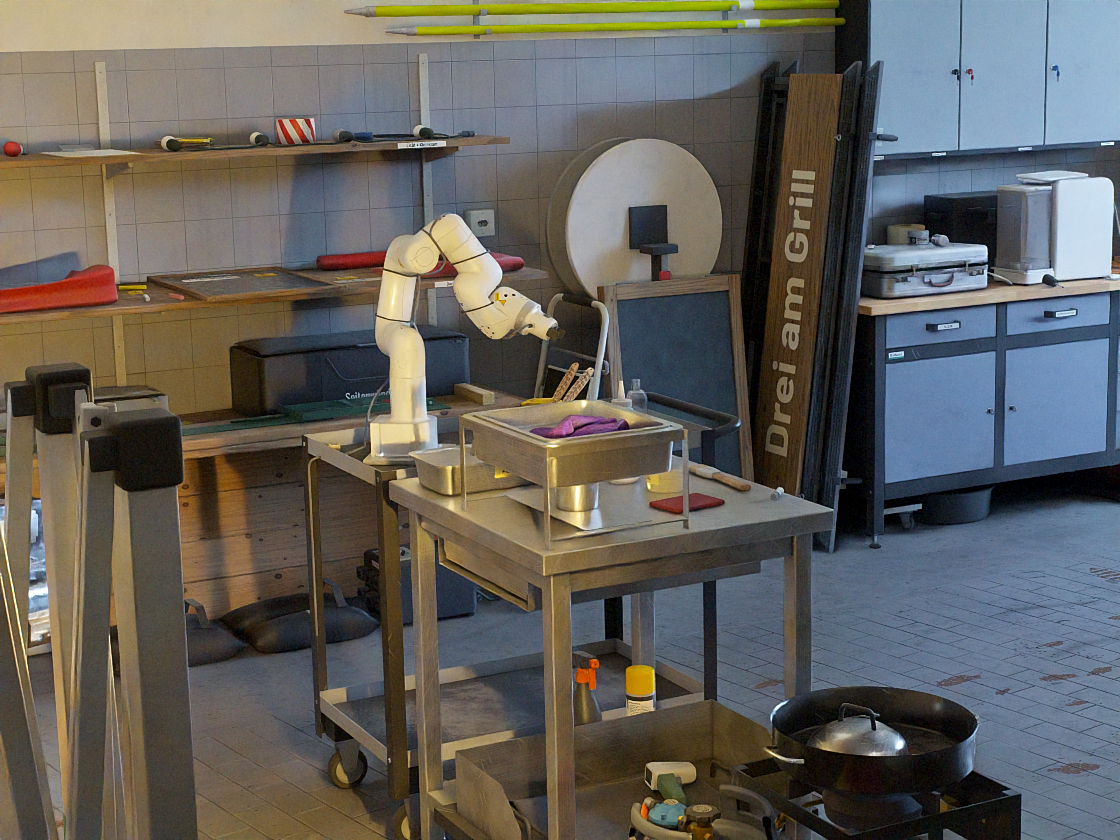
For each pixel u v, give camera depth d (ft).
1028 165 24.547
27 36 18.752
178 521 5.025
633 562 11.685
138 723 5.103
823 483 21.687
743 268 22.782
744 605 19.911
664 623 19.366
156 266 19.644
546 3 21.058
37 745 5.476
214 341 20.041
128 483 4.931
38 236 19.064
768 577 20.917
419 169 20.784
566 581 11.454
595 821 12.633
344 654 18.636
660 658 18.278
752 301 22.854
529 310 14.401
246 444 18.375
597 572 11.580
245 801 15.074
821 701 11.760
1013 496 24.274
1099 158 25.056
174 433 4.965
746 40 22.386
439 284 19.078
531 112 21.283
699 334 21.362
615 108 21.748
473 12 20.639
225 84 19.680
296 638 18.727
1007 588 20.299
